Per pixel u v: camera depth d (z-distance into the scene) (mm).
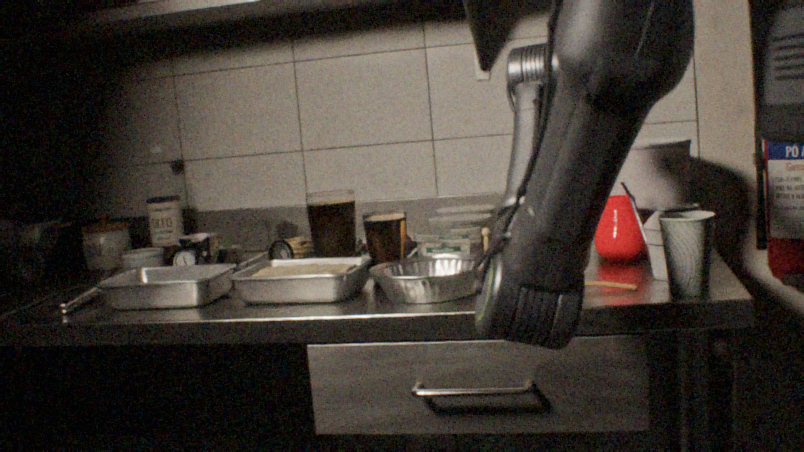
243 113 1991
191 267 1540
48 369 2219
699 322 1151
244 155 2008
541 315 891
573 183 806
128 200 2091
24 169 2145
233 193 2026
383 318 1250
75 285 1718
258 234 2004
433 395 1213
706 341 1843
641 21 690
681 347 1784
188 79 2009
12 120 2133
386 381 1272
